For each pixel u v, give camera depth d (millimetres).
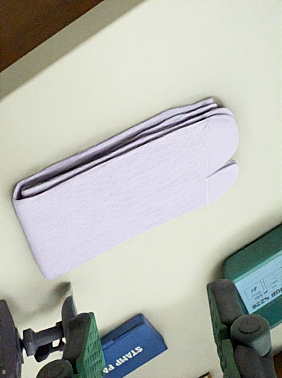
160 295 557
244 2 352
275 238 535
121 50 344
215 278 573
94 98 362
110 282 511
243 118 425
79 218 410
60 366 204
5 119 349
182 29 350
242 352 186
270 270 584
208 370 728
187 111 395
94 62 343
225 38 366
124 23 332
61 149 382
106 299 528
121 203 415
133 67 356
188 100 392
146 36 344
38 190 382
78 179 382
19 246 434
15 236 425
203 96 395
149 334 573
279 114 436
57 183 385
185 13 342
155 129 390
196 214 486
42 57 342
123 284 521
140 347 585
